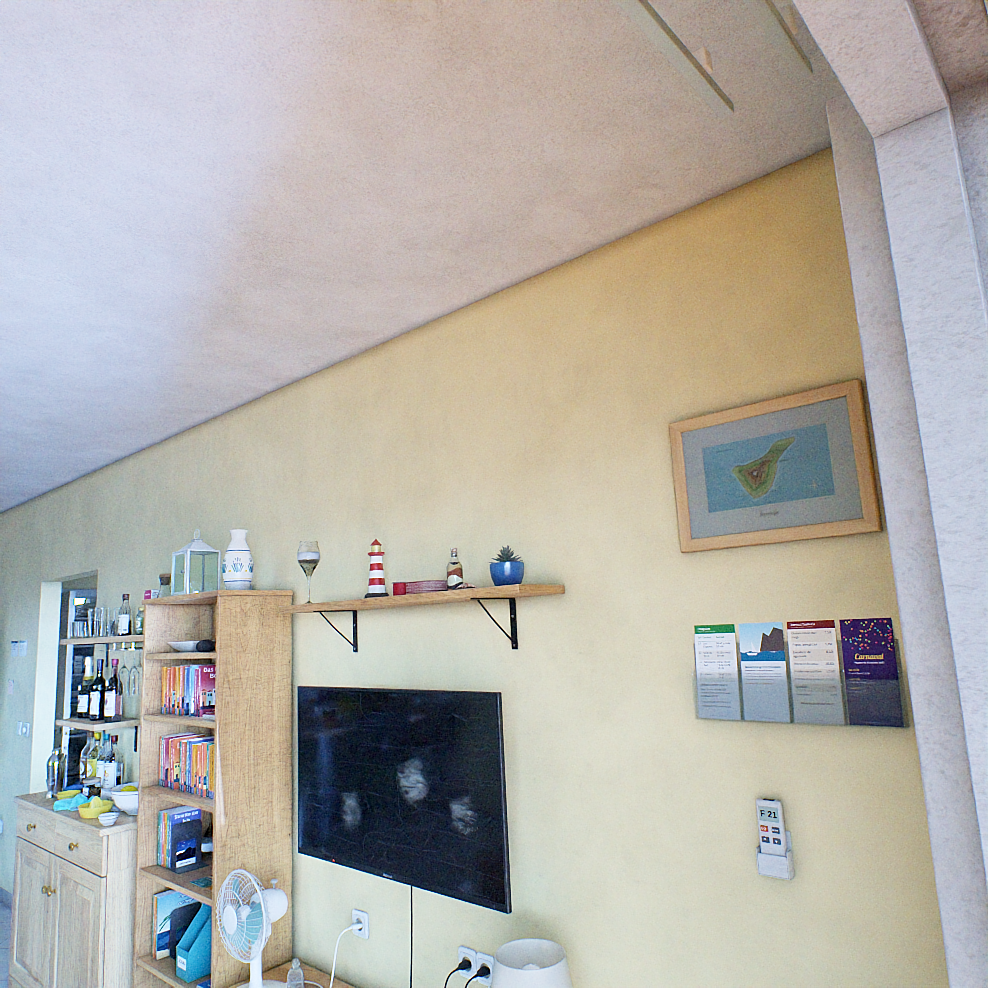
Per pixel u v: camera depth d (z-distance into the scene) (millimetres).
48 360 2631
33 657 4741
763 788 1581
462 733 1933
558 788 1934
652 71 1376
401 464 2488
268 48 1278
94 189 1652
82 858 3006
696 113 1497
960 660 667
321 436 2818
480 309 2309
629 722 1814
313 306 2303
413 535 2411
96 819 3049
